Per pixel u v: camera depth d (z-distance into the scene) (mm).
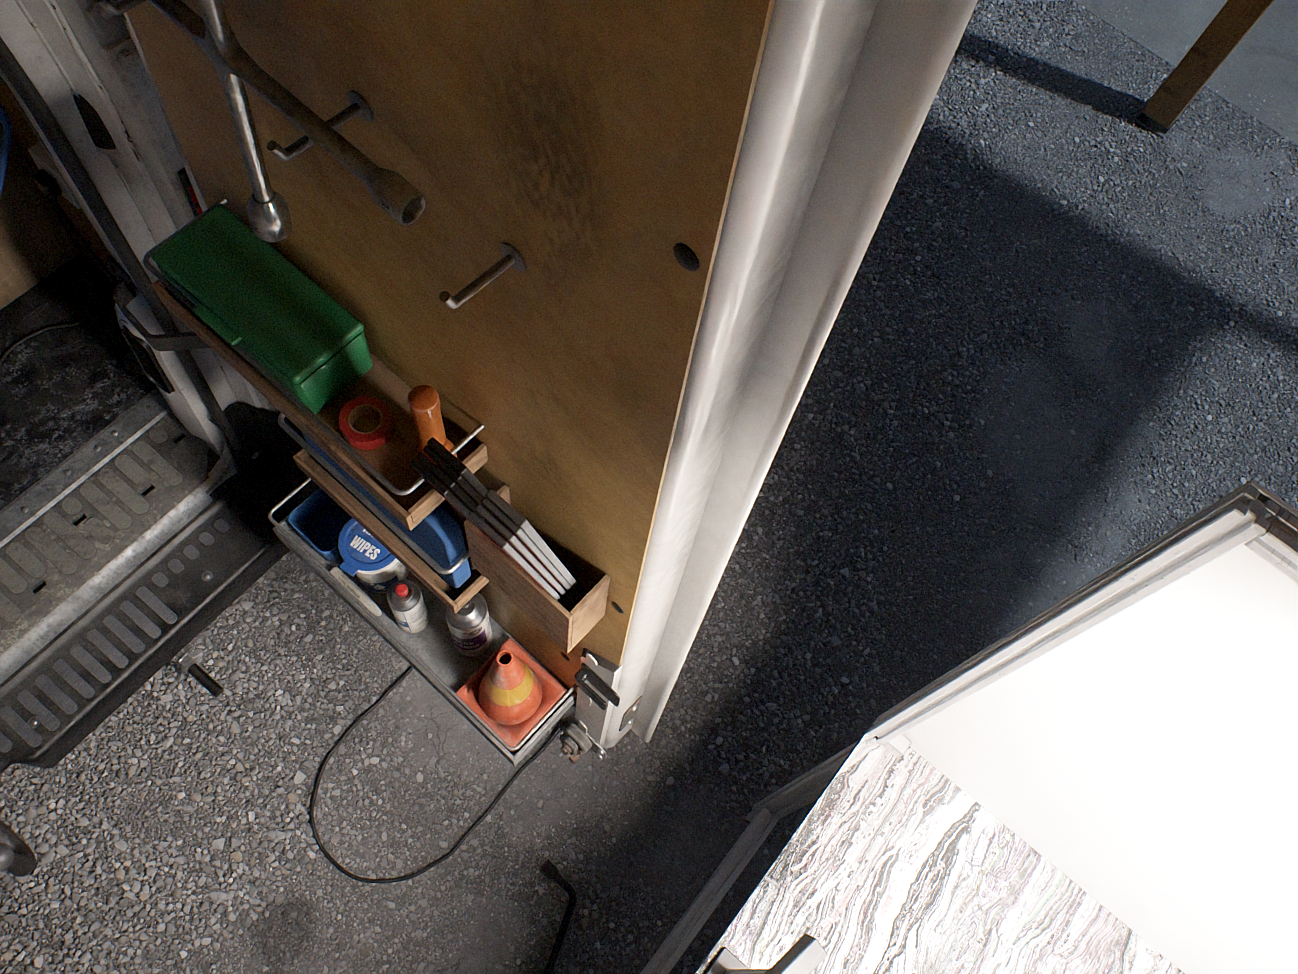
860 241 641
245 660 2567
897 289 3236
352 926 2374
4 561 2049
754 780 2602
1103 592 1085
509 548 905
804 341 752
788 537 2866
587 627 1278
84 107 1329
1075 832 1572
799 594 2808
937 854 1687
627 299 710
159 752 2466
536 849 2483
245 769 2478
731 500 1029
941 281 3264
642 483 921
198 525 2214
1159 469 3089
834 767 1895
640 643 1360
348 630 2628
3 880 2323
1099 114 3615
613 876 2477
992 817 1721
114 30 1208
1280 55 3822
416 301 1005
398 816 2475
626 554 1089
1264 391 3240
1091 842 1561
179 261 1159
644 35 517
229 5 837
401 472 1178
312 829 2431
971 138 3512
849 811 1696
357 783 2493
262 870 2393
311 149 925
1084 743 1379
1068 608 1146
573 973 2387
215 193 1227
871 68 545
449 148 741
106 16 1172
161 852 2382
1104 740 1342
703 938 2453
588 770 2561
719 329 679
